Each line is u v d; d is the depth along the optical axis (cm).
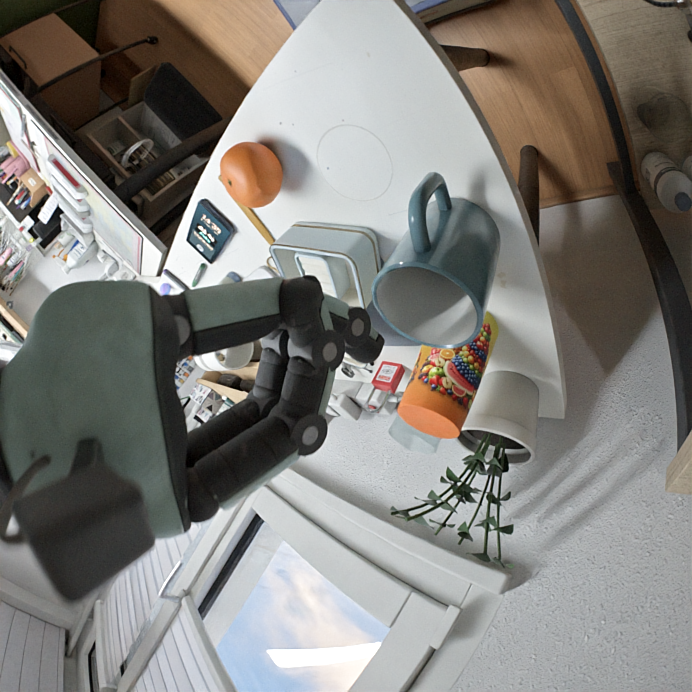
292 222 31.0
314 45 13.0
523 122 53.2
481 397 32.6
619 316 35.4
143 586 65.0
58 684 36.3
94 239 93.7
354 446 59.6
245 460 11.5
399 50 11.6
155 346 8.2
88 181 52.0
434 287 24.0
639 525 18.8
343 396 57.7
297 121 19.5
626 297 35.8
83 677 46.7
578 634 15.8
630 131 26.1
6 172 55.1
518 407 29.0
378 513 45.3
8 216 63.1
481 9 32.0
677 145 20.5
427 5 27.0
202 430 13.7
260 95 18.2
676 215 32.0
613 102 24.9
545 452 33.6
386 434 56.2
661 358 26.5
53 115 42.7
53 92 44.5
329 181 23.9
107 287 7.6
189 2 46.2
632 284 35.8
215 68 73.5
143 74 73.1
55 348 6.3
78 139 51.1
